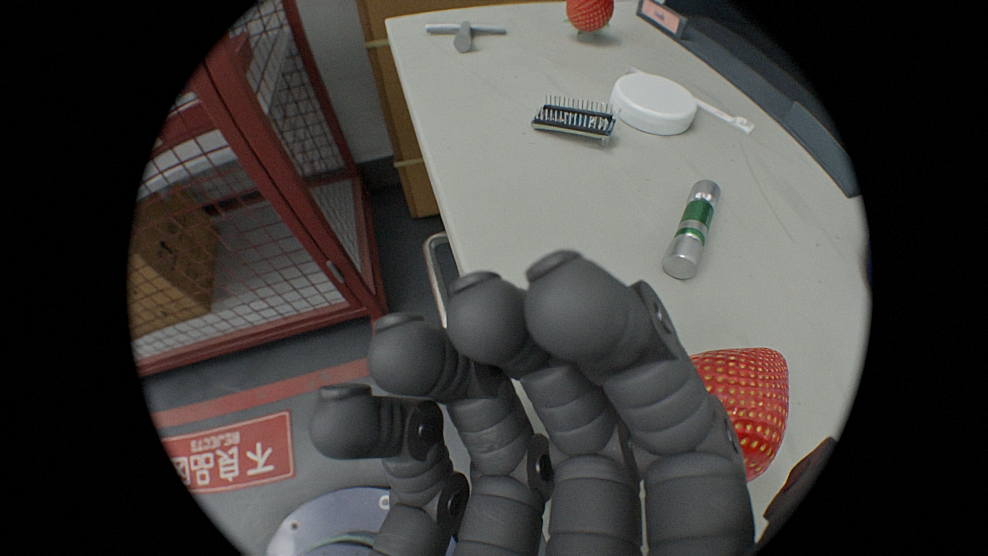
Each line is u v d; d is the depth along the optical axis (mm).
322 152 1000
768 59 252
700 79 219
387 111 832
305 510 629
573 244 136
